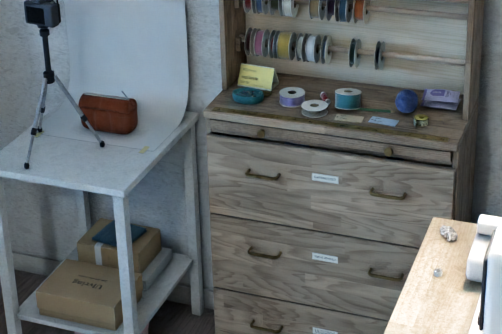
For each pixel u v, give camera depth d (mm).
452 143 3050
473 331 2088
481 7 3173
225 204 3413
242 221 3413
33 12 3323
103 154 3463
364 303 3360
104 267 3709
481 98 3347
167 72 3695
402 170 3140
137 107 3728
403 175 3145
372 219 3238
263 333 3548
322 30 3439
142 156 3441
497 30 3249
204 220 3906
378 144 3139
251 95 3354
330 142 3194
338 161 3207
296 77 3514
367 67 3429
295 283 3427
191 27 3630
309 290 3417
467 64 3114
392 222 3216
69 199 4101
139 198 3977
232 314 3566
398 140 3105
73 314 3569
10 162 3435
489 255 1906
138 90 3747
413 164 3123
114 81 3779
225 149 3337
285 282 3440
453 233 2567
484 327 1956
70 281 3638
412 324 2264
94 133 3489
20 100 4011
